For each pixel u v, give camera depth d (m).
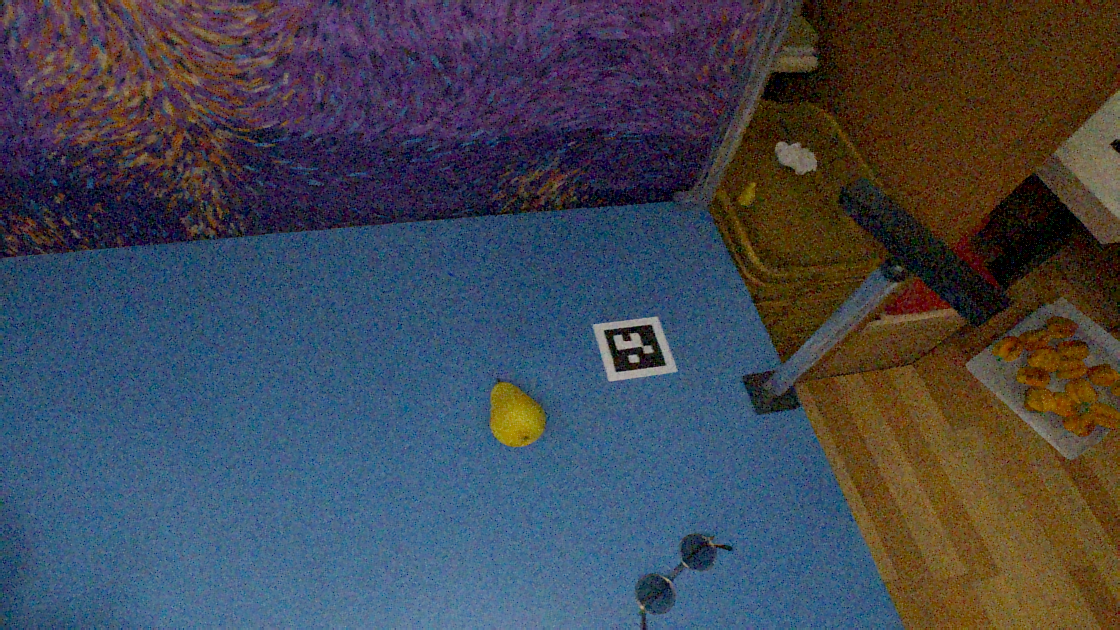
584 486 0.673
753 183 1.145
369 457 0.672
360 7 0.590
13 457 0.633
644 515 0.658
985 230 2.137
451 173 0.822
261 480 0.645
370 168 0.786
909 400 1.667
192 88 0.631
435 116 0.730
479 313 0.805
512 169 0.838
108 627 0.546
